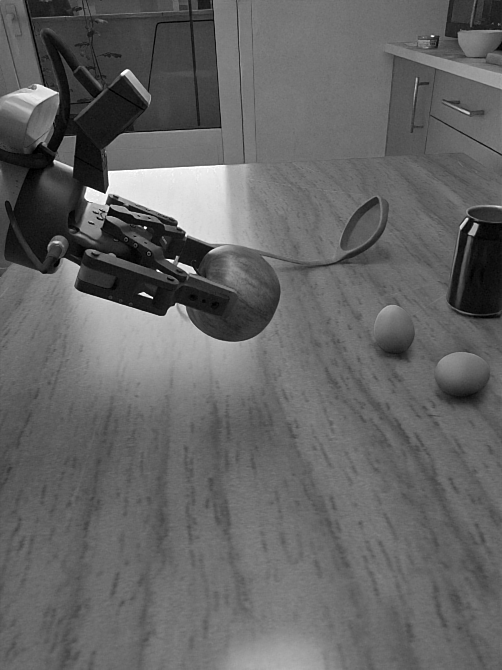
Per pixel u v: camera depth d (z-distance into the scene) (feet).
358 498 1.330
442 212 3.014
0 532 1.286
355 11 6.334
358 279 2.349
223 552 1.216
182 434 1.552
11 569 1.200
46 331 2.077
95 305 2.242
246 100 6.808
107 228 1.158
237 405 1.653
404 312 1.775
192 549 1.225
